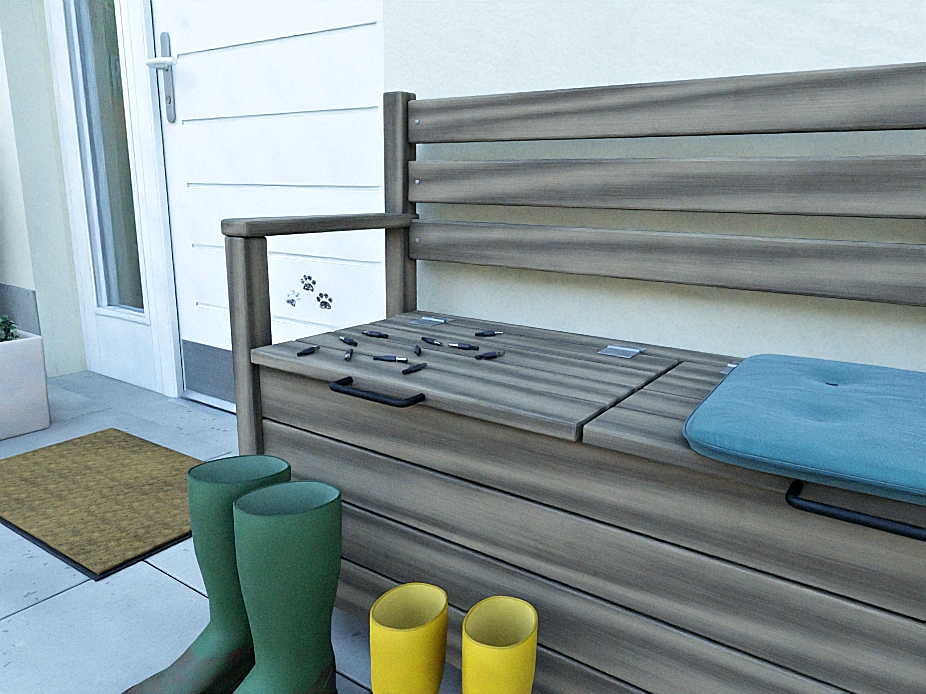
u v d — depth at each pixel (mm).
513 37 1152
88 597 1164
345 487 965
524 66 1150
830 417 651
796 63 919
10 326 1873
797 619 631
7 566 1254
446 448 842
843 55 887
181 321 2180
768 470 578
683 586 692
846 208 856
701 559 675
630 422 707
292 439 1014
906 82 798
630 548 719
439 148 1280
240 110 1834
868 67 817
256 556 766
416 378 857
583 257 1075
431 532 883
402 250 1269
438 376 867
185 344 2188
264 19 1719
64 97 2289
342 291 1735
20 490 1534
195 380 2193
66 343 2477
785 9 915
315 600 818
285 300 1868
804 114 864
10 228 2390
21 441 1850
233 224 980
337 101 1628
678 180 969
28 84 2258
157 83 2019
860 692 611
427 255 1254
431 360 945
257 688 814
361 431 925
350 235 1683
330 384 853
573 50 1095
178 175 2047
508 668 660
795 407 667
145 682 887
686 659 705
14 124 2242
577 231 1073
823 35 896
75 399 2209
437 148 1283
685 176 962
